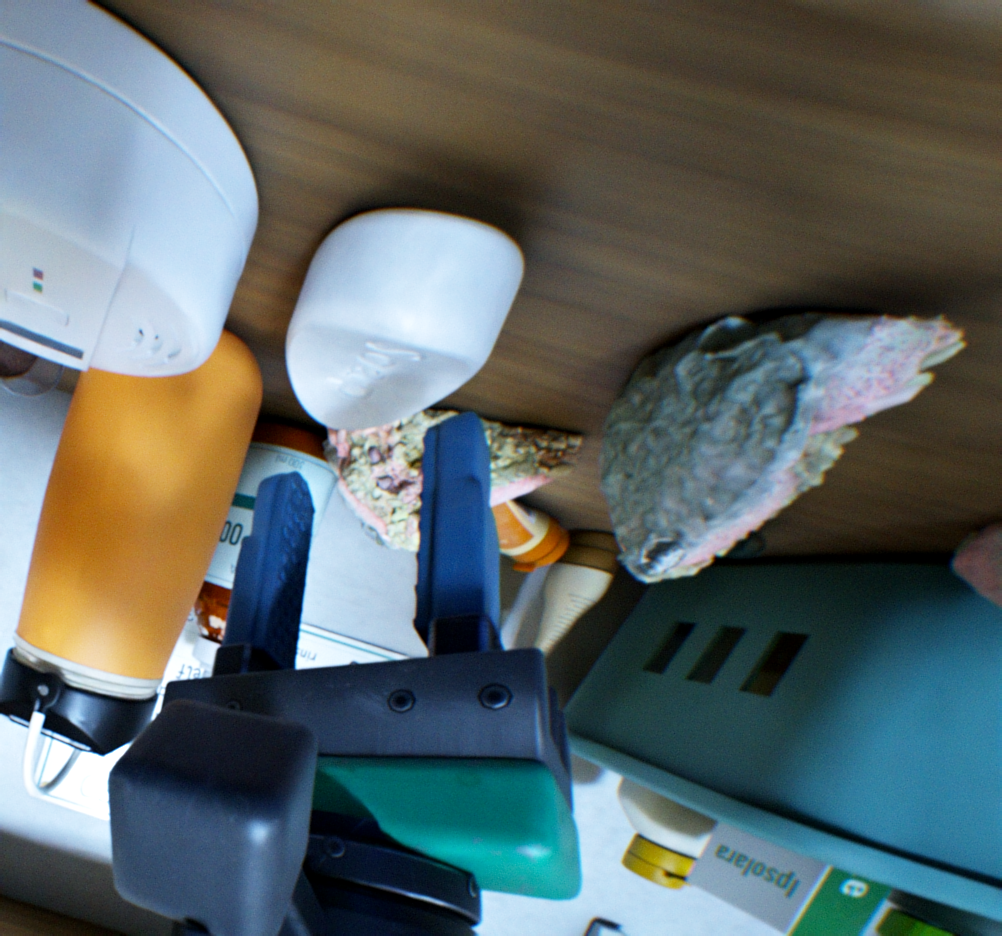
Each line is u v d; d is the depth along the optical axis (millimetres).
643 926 509
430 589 126
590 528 380
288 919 79
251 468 350
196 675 489
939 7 90
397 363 171
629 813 406
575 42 103
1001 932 297
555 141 121
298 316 166
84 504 250
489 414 254
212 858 59
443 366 162
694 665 345
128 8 121
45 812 522
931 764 259
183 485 246
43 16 121
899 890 324
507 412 247
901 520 247
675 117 111
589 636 469
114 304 164
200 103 133
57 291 163
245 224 158
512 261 138
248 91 130
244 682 134
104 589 253
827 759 272
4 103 124
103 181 129
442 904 98
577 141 120
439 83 116
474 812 95
